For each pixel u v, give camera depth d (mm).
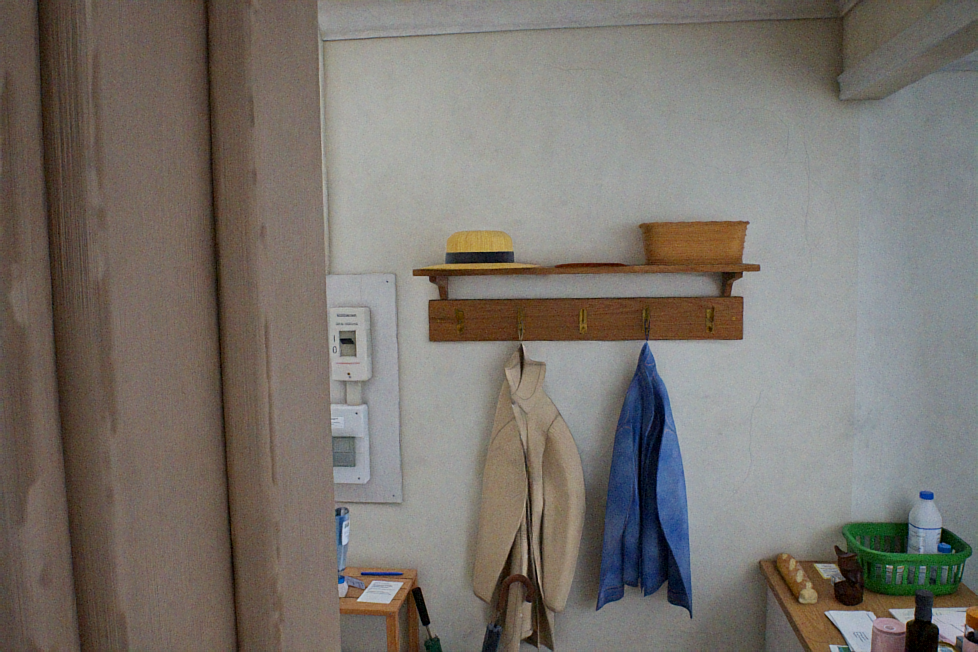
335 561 235
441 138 2407
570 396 2433
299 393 207
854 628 1931
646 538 2316
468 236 2173
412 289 2460
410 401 2494
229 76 181
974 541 2330
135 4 152
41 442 137
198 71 179
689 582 2312
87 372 144
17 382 133
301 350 209
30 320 134
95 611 149
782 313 2336
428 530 2527
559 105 2357
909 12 1775
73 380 145
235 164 183
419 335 2471
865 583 2168
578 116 2353
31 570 135
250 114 182
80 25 139
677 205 2343
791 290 2327
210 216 185
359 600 2293
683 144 2325
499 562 2376
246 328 186
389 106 2416
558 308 2393
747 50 2279
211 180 185
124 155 149
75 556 148
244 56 180
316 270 221
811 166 2288
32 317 135
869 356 2318
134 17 152
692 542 2431
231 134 182
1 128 129
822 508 2375
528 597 2338
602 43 2325
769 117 2289
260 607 192
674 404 2398
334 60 2423
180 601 169
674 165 2334
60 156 141
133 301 152
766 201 2312
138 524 153
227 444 190
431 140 2411
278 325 193
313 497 217
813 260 2312
